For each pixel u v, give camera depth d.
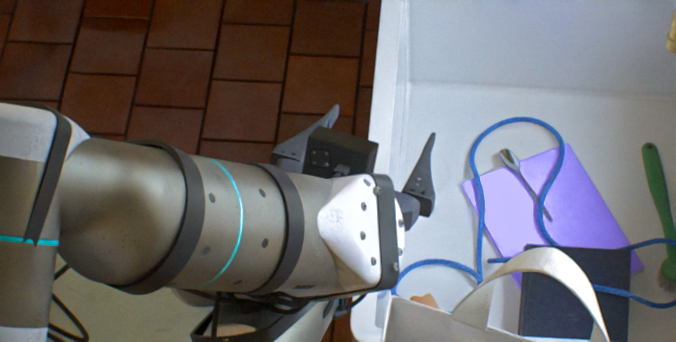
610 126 2.194
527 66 2.194
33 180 0.989
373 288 1.299
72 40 3.185
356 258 1.269
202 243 1.113
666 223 2.053
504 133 2.191
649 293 2.033
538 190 2.122
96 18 3.228
